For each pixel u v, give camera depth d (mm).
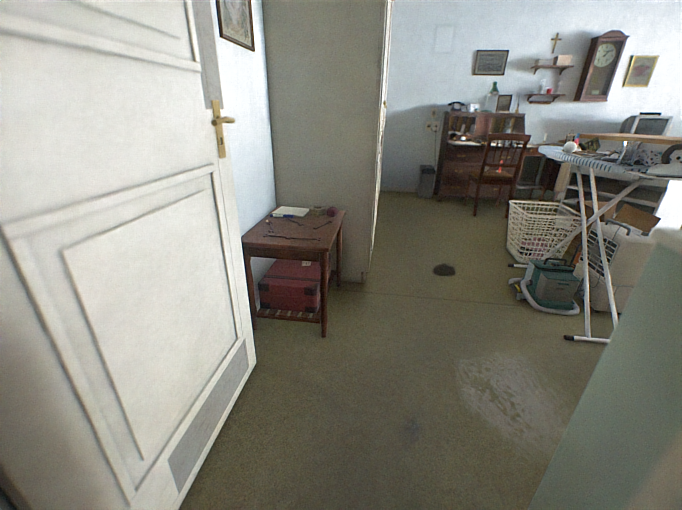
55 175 493
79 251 535
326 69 1630
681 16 3421
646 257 1661
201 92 859
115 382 632
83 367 566
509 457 1063
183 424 874
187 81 797
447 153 3866
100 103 561
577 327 1728
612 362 612
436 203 4055
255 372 1383
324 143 1785
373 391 1302
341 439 1109
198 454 985
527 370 1428
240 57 1374
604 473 611
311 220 1708
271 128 1790
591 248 1880
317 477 992
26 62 443
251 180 1585
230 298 1117
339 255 1968
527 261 2445
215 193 957
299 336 1610
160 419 779
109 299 603
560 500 739
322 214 1787
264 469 1011
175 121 763
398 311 1831
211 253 960
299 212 1811
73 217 518
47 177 482
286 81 1679
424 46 3845
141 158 665
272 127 1787
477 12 3641
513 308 1885
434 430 1148
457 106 3892
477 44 3766
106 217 591
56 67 483
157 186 704
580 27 3573
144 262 686
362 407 1231
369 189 1860
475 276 2247
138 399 699
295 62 1636
